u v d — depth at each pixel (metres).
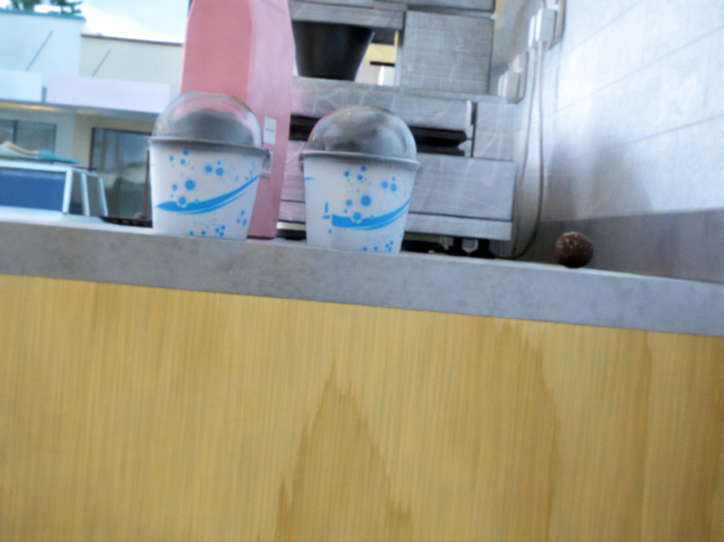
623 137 1.322
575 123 1.582
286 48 1.323
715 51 1.030
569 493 0.850
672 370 0.850
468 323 0.844
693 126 1.074
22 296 0.833
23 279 0.832
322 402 0.842
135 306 0.836
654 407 0.850
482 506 0.848
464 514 0.848
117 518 0.839
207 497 0.841
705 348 0.850
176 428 0.839
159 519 0.840
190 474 0.840
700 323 0.850
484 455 0.847
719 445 0.853
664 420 0.851
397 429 0.844
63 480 0.837
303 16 2.277
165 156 0.962
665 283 0.848
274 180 1.326
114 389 0.837
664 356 0.850
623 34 1.363
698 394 0.851
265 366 0.840
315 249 0.839
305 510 0.844
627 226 1.248
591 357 0.848
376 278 0.841
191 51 1.241
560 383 0.848
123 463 0.838
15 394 0.834
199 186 0.956
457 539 0.848
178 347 0.837
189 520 0.841
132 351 0.836
